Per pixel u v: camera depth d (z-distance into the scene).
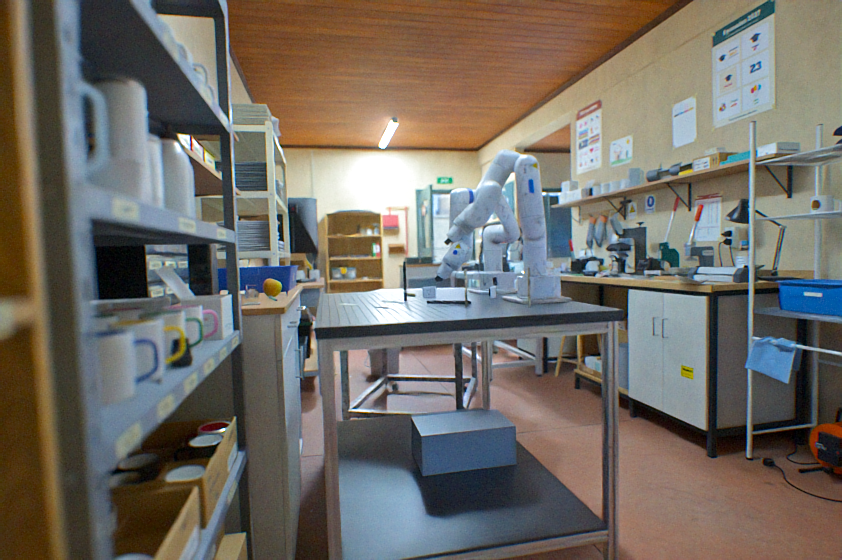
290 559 1.430
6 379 0.382
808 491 1.948
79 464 0.457
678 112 3.219
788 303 2.104
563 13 3.236
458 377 2.678
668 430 2.668
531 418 2.937
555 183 7.573
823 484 2.000
